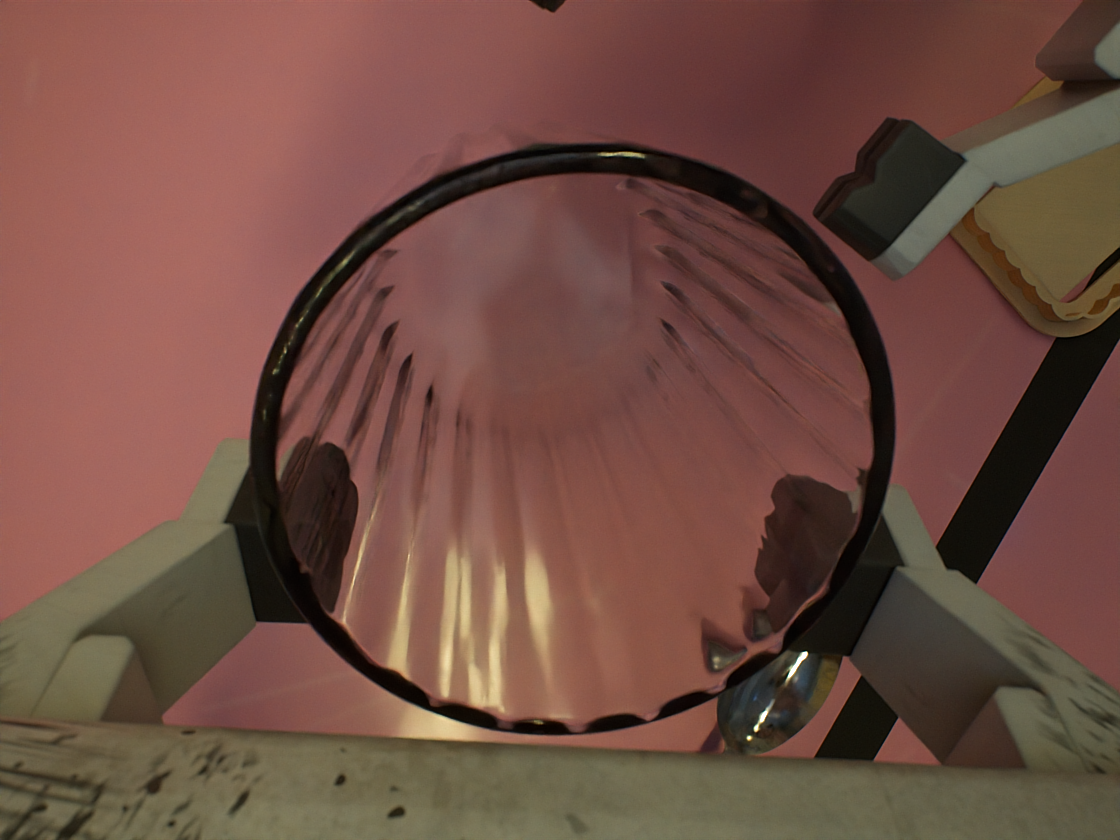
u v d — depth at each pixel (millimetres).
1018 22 287
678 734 312
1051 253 292
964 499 304
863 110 289
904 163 113
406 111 288
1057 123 107
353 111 287
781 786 64
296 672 307
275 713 309
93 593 82
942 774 67
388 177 290
